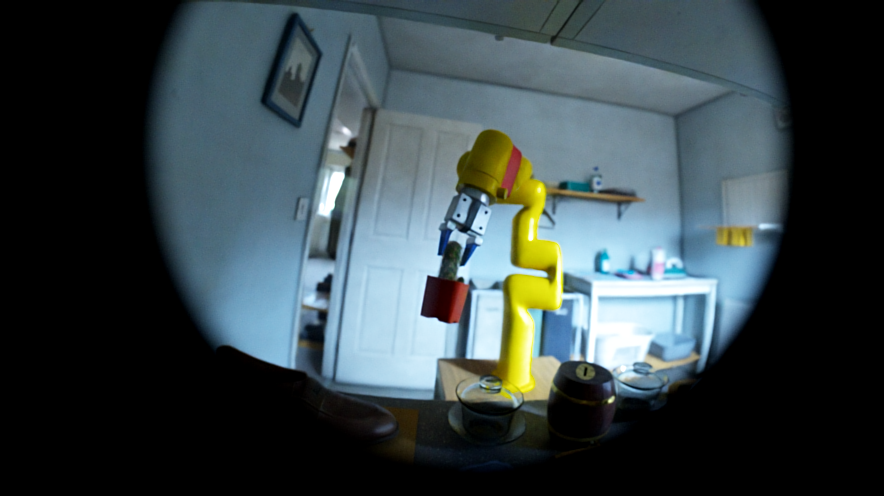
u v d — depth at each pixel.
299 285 1.088
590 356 1.772
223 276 0.626
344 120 4.180
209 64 0.521
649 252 2.434
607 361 1.855
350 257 1.959
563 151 2.529
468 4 0.254
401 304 1.911
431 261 2.009
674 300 2.366
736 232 1.704
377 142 2.125
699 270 2.245
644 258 2.414
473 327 1.787
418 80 2.485
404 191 2.084
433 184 2.132
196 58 0.480
